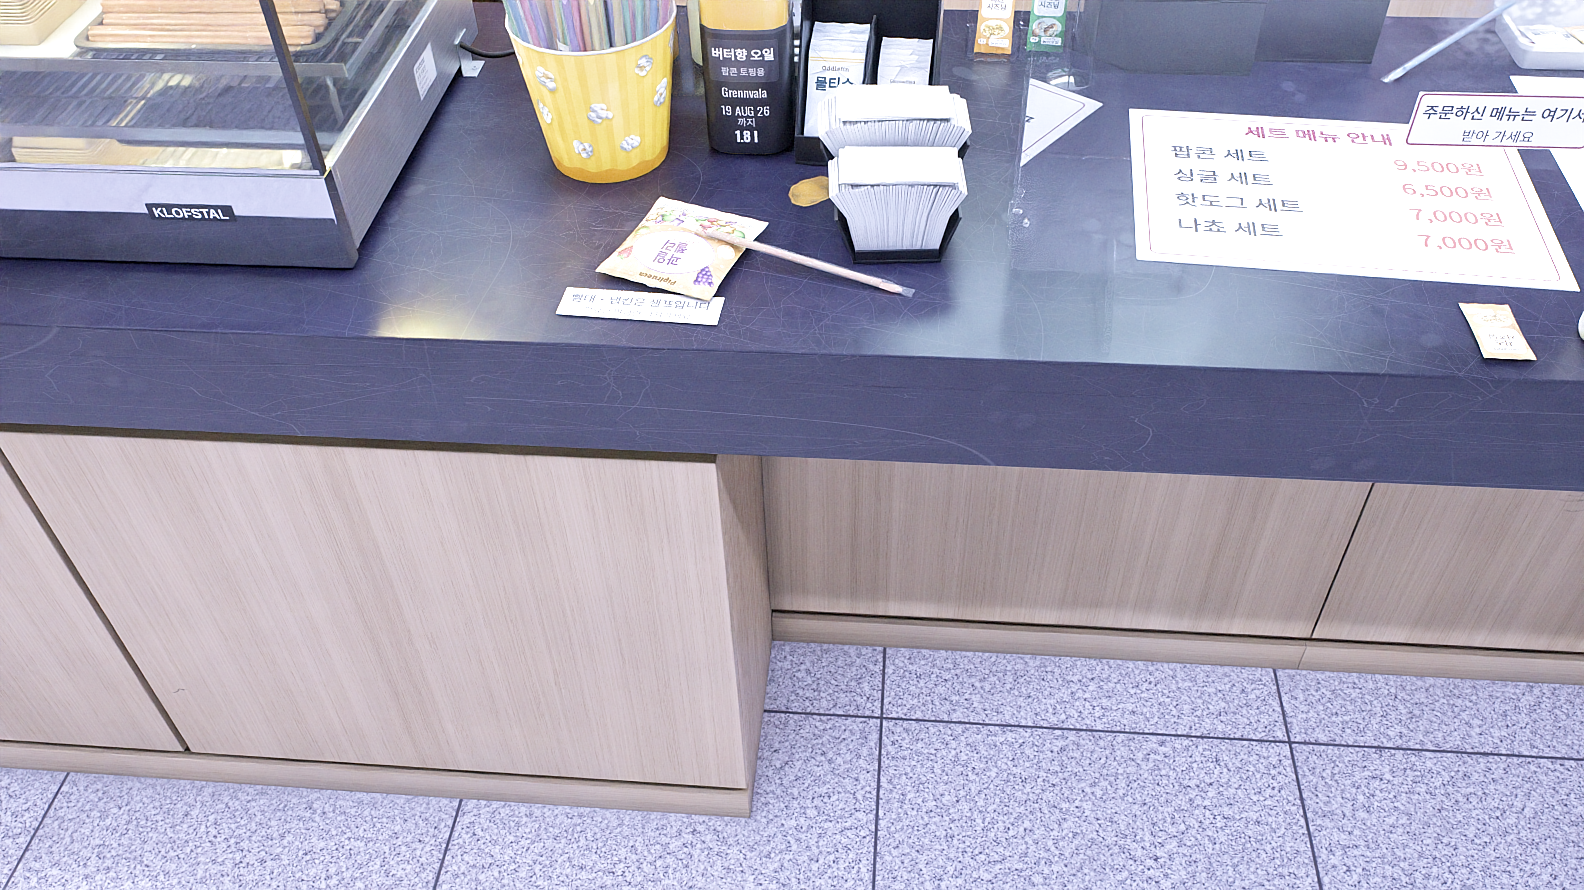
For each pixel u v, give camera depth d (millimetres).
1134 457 1274
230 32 1331
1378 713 1970
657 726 1717
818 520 1881
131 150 1294
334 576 1554
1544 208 1355
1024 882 1789
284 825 1883
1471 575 1840
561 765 1807
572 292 1291
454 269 1329
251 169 1252
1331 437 1233
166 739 1854
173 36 1339
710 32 1365
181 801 1916
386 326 1264
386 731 1786
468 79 1616
